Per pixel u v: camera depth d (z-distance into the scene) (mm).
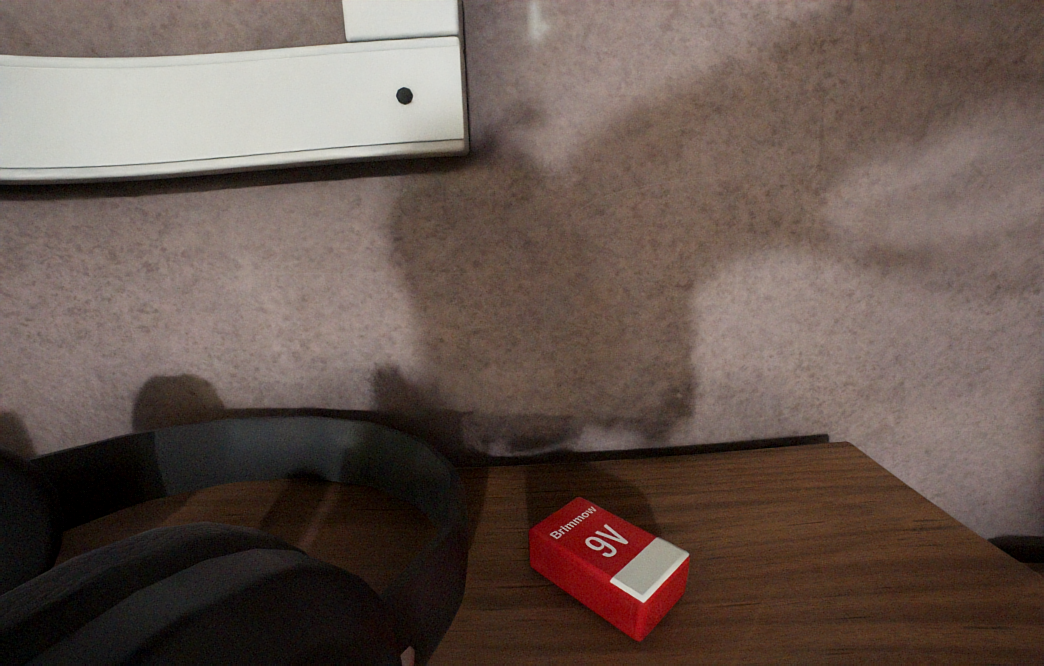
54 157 160
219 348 212
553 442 231
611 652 122
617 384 223
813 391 228
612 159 192
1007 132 192
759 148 192
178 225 195
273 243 199
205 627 51
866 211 201
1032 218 204
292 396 221
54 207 191
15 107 155
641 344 217
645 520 174
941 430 237
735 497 183
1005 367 227
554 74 182
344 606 69
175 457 176
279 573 63
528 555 160
